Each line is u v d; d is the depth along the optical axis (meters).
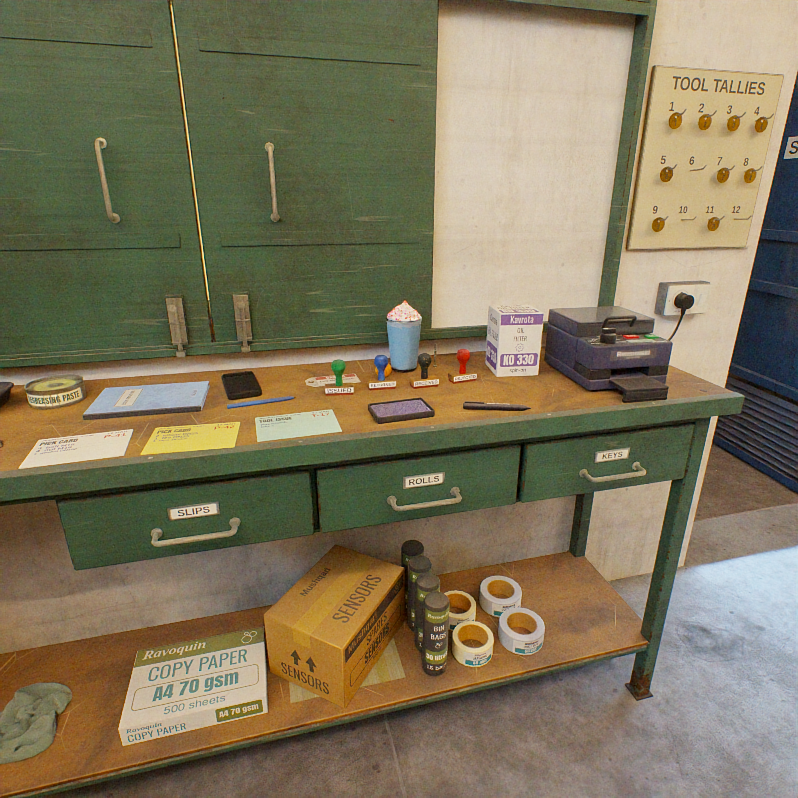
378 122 1.162
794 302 2.453
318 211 1.193
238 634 1.353
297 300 1.248
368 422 1.004
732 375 3.287
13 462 0.849
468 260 1.366
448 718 1.414
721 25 1.328
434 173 1.231
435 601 1.240
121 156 1.061
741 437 2.773
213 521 0.949
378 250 1.257
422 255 1.289
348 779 1.266
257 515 0.968
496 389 1.175
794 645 1.649
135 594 1.443
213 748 1.142
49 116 1.009
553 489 1.130
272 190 1.119
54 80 0.992
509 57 1.224
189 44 1.027
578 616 1.487
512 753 1.327
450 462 1.038
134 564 1.412
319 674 1.219
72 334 1.148
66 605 1.402
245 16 1.035
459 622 1.422
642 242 1.461
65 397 1.060
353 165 1.179
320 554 1.555
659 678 1.534
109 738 1.149
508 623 1.429
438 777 1.271
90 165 1.052
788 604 1.812
